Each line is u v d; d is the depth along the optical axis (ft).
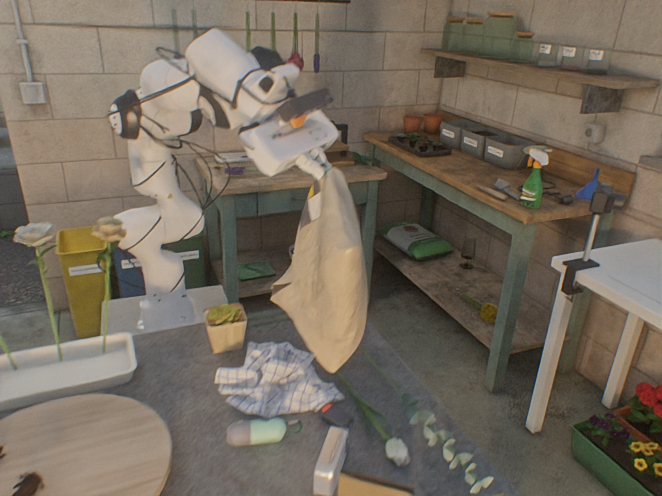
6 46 8.033
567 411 7.955
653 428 6.975
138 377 3.767
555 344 6.907
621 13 7.297
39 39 8.150
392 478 3.053
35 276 11.074
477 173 8.521
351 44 10.043
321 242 2.843
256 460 3.135
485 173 8.535
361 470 3.095
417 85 10.926
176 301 5.200
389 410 3.548
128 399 3.317
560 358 8.718
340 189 2.985
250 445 3.236
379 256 12.305
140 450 2.958
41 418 3.157
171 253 5.150
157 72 3.797
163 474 2.818
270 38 9.430
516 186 7.980
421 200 11.883
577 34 7.963
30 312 9.852
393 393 3.701
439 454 3.225
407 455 3.110
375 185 9.425
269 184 8.524
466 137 9.527
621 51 7.362
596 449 6.676
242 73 2.950
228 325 3.937
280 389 3.682
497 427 7.596
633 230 7.541
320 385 3.663
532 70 7.878
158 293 5.106
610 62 7.531
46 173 8.907
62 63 8.381
